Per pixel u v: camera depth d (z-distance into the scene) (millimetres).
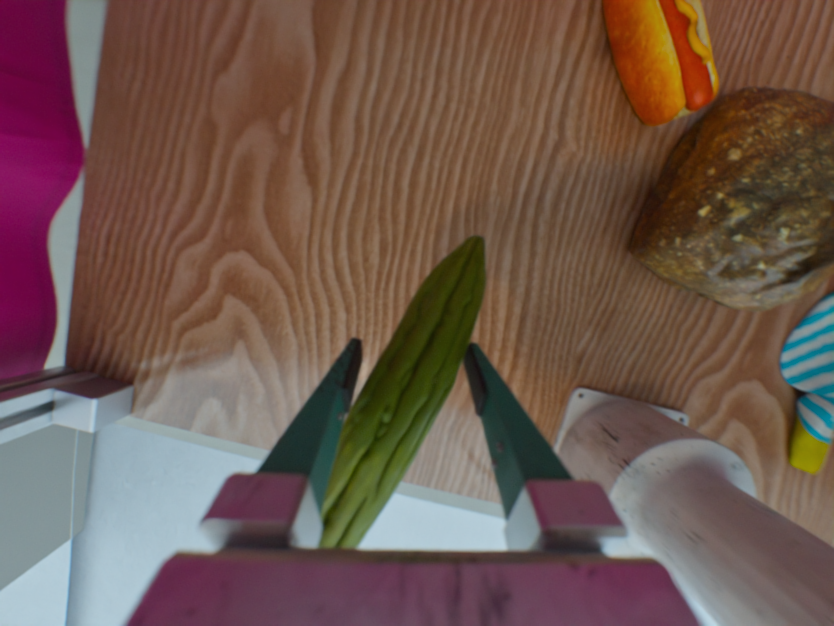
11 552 4994
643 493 198
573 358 268
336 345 267
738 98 200
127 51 237
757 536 145
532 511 58
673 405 274
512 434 77
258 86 241
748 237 185
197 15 234
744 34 235
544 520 55
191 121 244
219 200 252
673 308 262
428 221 254
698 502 172
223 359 269
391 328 265
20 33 205
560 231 254
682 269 215
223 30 235
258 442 279
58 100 228
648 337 266
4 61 196
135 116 243
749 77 239
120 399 260
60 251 1061
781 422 276
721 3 232
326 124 244
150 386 272
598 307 262
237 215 253
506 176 249
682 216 206
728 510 161
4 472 4635
